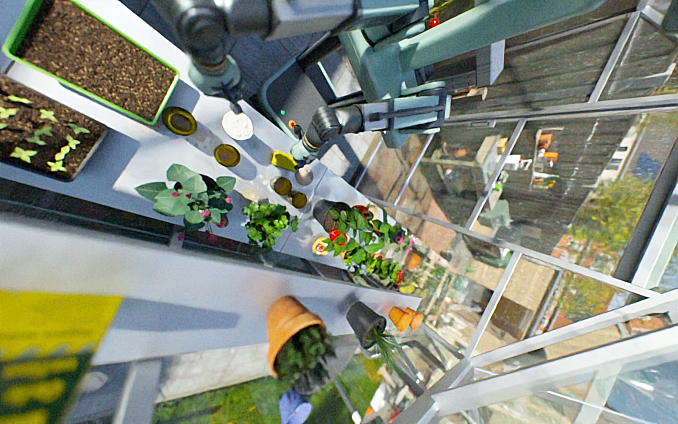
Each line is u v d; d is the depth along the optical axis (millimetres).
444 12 1625
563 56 1499
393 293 688
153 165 568
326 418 3471
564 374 393
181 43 258
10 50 367
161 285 251
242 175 726
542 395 5450
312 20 307
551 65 1586
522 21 446
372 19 405
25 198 597
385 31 558
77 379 147
